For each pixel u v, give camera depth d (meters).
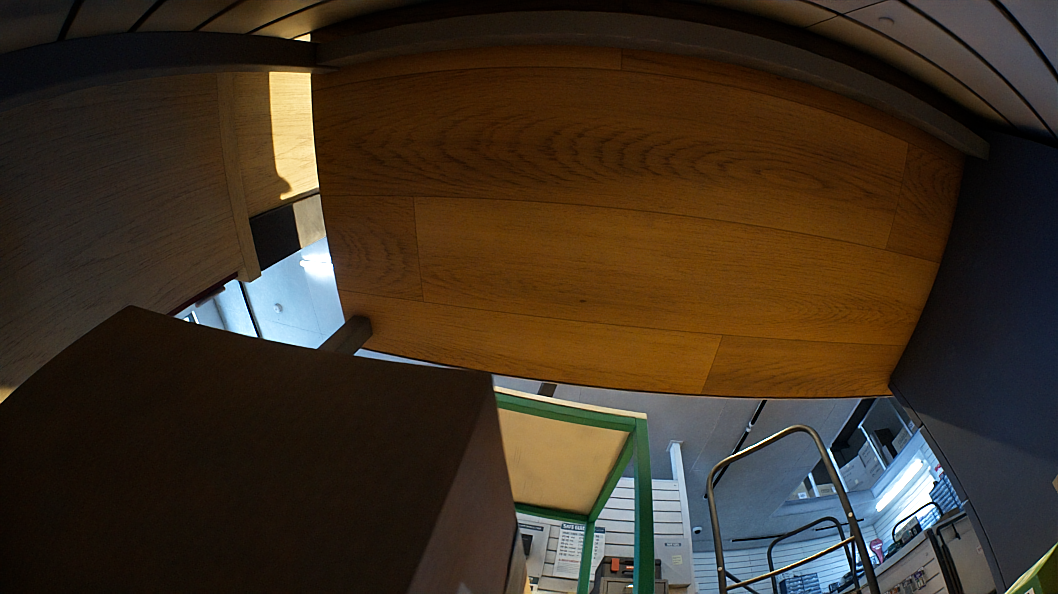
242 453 0.062
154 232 0.283
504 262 0.526
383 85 0.443
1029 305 0.131
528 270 0.524
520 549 0.128
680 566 1.653
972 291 0.262
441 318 0.594
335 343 0.548
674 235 0.457
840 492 0.710
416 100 0.446
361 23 0.405
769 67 0.308
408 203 0.516
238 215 0.424
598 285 0.512
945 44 0.127
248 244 0.452
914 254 0.362
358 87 0.450
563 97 0.412
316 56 0.381
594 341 0.553
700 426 2.617
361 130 0.479
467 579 0.065
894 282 0.392
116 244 0.228
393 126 0.468
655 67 0.371
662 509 2.153
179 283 0.330
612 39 0.331
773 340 0.488
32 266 0.113
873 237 0.378
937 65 0.180
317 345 3.123
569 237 0.490
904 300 0.396
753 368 0.517
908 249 0.363
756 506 3.015
